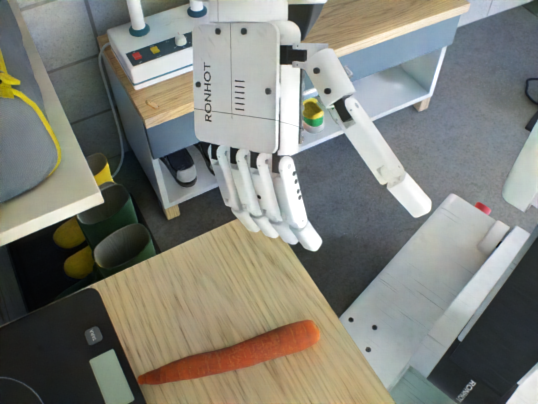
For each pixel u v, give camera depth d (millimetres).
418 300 1070
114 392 469
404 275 1103
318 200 1683
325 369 508
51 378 475
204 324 532
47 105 609
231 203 423
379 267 1547
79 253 1503
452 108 1936
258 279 563
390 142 1831
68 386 471
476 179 1744
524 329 689
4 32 523
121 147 1655
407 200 335
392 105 1826
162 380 485
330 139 1834
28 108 473
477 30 2218
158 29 1320
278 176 371
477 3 2174
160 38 1299
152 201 1669
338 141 1829
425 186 1723
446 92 1985
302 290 556
